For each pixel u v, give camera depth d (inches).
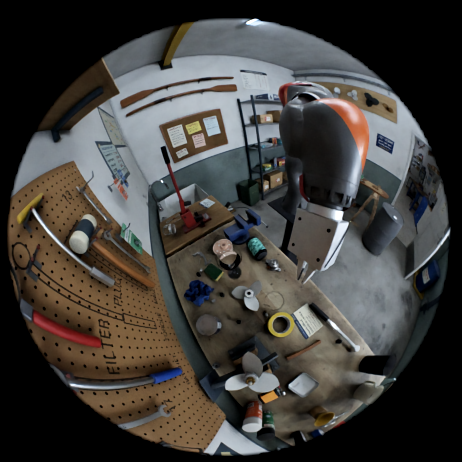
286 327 18.07
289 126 5.02
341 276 48.90
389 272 36.38
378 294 33.80
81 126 6.93
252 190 87.28
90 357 2.35
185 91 36.43
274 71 36.44
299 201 29.66
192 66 24.65
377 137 28.55
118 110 26.36
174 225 39.90
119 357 4.64
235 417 5.83
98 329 4.80
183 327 19.68
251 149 75.33
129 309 9.96
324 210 6.33
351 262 51.15
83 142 8.91
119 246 13.44
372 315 29.42
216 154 71.70
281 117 5.52
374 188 43.98
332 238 6.06
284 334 15.74
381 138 25.94
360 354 8.58
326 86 30.24
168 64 18.02
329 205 6.14
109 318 6.66
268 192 96.22
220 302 23.78
